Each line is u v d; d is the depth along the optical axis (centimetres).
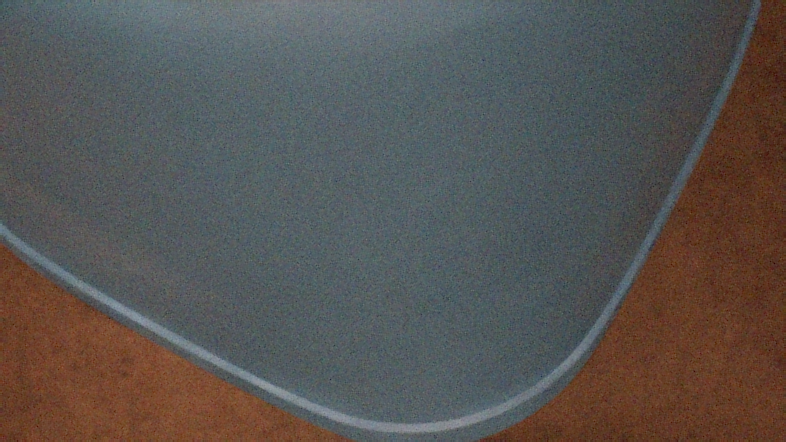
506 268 10.7
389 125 7.7
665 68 8.9
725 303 115.7
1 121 9.6
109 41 6.9
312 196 8.6
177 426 116.6
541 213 9.8
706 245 115.3
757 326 115.9
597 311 14.7
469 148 8.2
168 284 12.4
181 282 11.9
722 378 116.3
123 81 7.4
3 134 10.0
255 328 12.5
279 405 15.8
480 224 9.5
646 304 115.7
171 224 9.9
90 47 7.0
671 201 15.4
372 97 7.3
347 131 7.7
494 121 8.0
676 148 12.4
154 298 13.6
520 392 15.1
